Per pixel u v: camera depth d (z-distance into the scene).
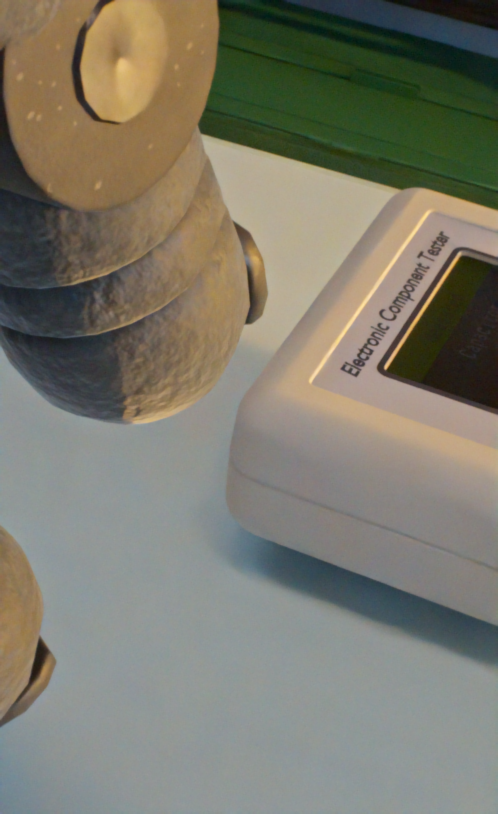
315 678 0.258
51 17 0.112
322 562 0.276
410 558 0.253
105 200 0.122
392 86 1.493
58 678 0.254
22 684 0.158
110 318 0.131
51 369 0.136
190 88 0.125
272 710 0.253
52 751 0.244
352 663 0.261
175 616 0.265
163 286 0.131
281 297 0.326
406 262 0.279
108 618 0.263
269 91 1.482
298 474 0.253
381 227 0.286
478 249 0.284
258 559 0.275
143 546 0.275
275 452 0.252
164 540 0.277
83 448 0.291
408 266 0.279
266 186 0.353
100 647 0.259
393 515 0.250
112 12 0.116
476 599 0.252
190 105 0.126
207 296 0.135
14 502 0.280
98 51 0.116
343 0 1.655
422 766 0.247
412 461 0.245
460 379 0.260
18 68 0.112
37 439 0.292
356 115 1.465
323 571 0.274
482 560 0.247
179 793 0.241
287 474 0.254
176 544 0.276
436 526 0.247
